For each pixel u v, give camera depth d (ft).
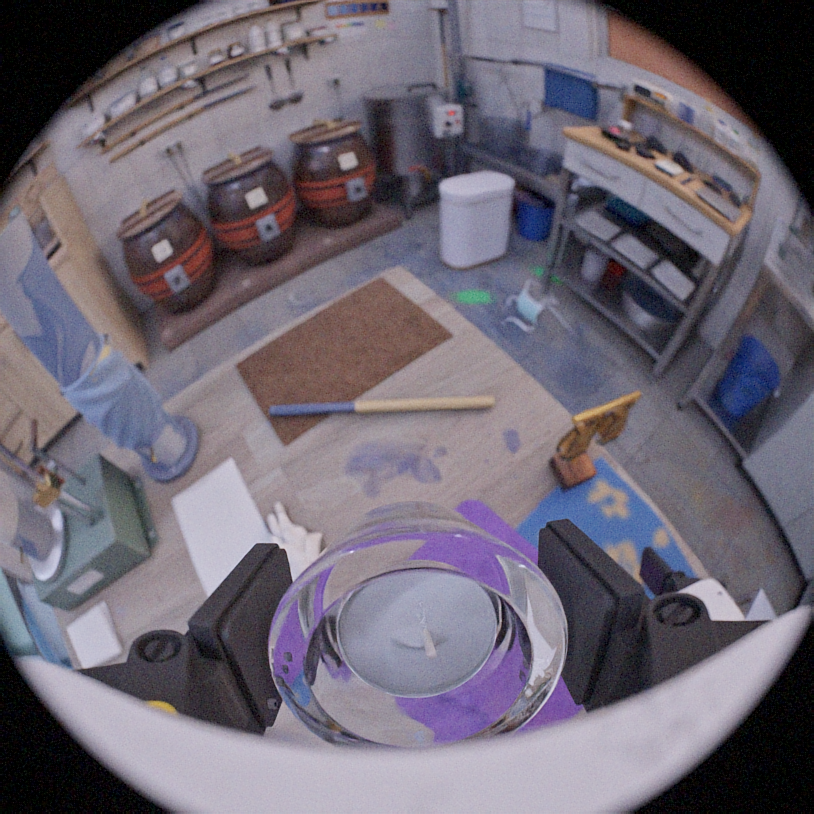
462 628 0.272
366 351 1.853
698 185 2.702
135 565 1.351
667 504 3.777
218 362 5.488
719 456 3.963
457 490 1.475
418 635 0.266
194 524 1.464
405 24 4.479
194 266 5.108
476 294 5.700
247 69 4.037
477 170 7.450
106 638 1.126
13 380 3.503
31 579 3.568
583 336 5.166
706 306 4.499
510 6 3.063
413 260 6.295
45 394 4.209
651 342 4.384
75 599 1.177
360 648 0.269
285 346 1.923
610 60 2.984
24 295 0.635
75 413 4.917
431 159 5.954
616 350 4.997
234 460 1.620
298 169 5.371
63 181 3.142
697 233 2.726
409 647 0.261
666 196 2.796
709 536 3.454
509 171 5.465
